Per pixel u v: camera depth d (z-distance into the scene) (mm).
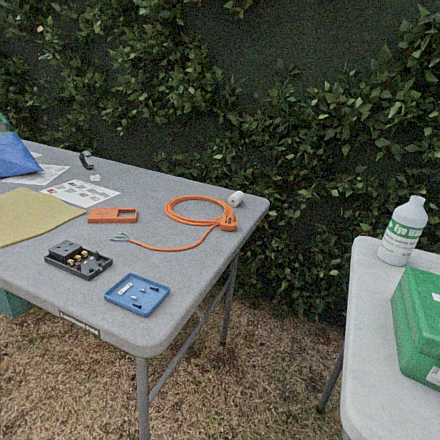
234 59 1200
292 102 1173
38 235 729
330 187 1242
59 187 1004
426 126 967
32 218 794
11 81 1683
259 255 1507
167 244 743
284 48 1110
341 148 1165
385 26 972
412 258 787
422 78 960
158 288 583
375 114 1043
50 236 732
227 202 1013
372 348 508
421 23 892
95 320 511
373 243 842
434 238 1153
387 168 1125
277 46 1117
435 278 555
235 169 1389
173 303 562
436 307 482
